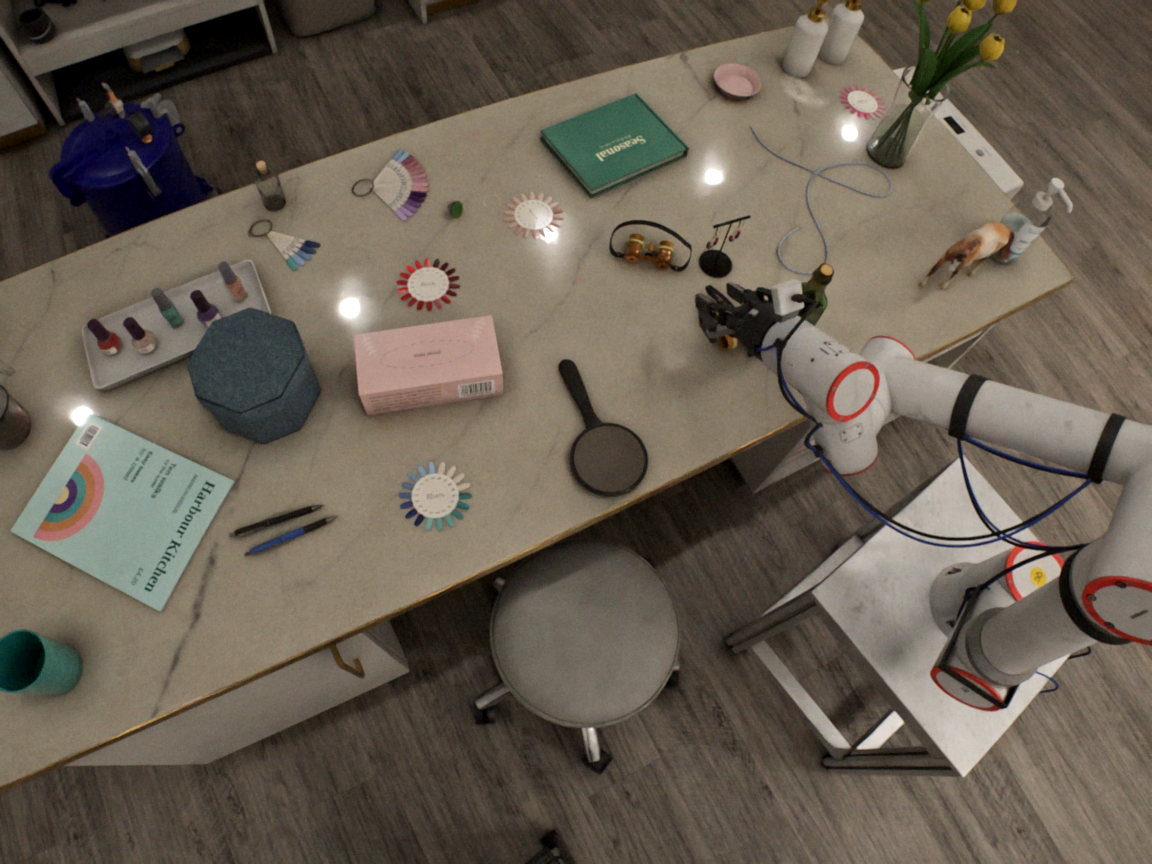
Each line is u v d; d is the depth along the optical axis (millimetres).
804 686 1754
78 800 1498
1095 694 1790
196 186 2017
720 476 1966
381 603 1000
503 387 1151
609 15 2716
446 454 1098
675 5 2779
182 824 1504
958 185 1427
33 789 1496
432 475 1080
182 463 1049
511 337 1188
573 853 1560
